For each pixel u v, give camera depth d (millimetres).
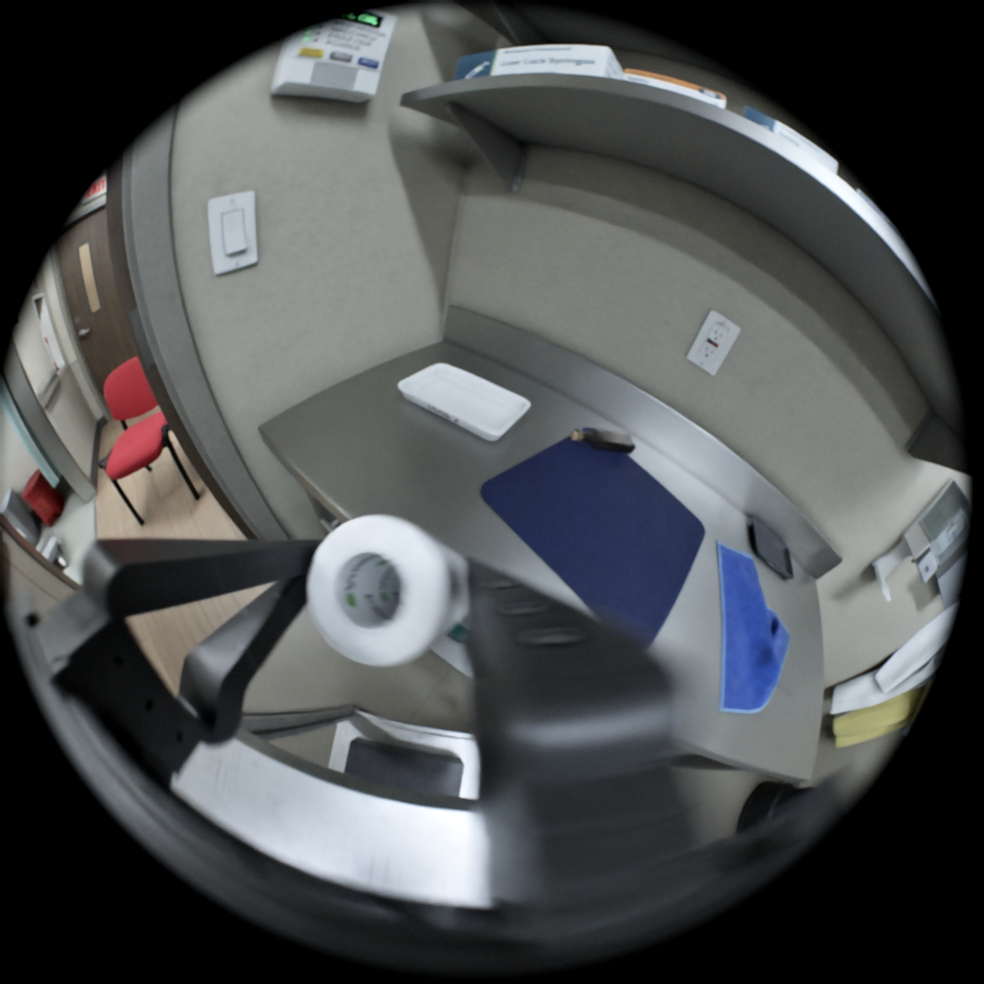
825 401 274
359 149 226
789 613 332
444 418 489
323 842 103
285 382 439
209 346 275
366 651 69
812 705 196
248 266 252
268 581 61
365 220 349
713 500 495
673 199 261
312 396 476
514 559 340
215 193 130
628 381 525
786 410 347
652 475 499
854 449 254
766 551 424
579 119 162
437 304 653
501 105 164
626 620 304
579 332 542
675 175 220
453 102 162
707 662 273
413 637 69
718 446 466
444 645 860
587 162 288
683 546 395
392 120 207
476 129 229
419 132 256
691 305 373
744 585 349
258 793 117
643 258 371
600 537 380
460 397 533
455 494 387
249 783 120
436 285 605
